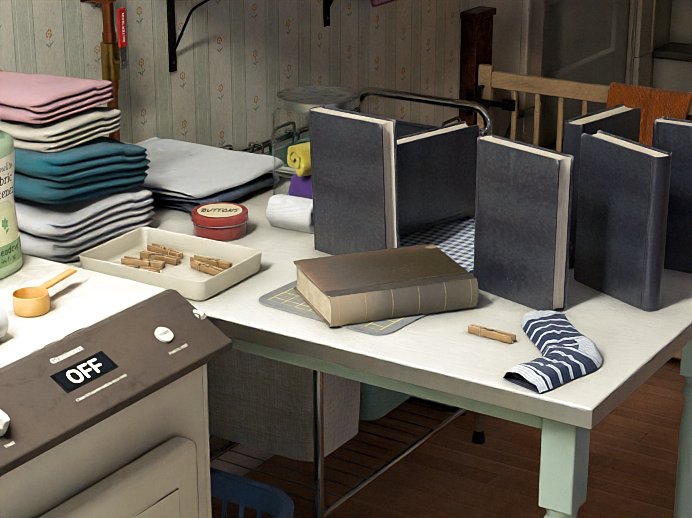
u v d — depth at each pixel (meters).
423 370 2.079
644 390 4.134
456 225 2.650
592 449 3.804
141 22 3.088
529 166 2.222
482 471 3.694
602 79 5.195
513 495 3.581
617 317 2.250
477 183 2.312
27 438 1.802
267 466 3.718
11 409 1.825
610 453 3.783
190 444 2.069
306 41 3.601
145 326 2.044
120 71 3.061
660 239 2.239
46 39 2.867
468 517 3.483
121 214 2.548
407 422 3.648
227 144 3.277
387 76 3.945
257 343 2.226
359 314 2.206
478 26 4.210
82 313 2.047
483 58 4.269
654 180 2.206
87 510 1.903
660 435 3.877
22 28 2.809
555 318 2.192
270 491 3.078
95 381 1.924
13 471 1.839
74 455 1.931
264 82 3.488
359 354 2.131
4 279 2.169
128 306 2.074
